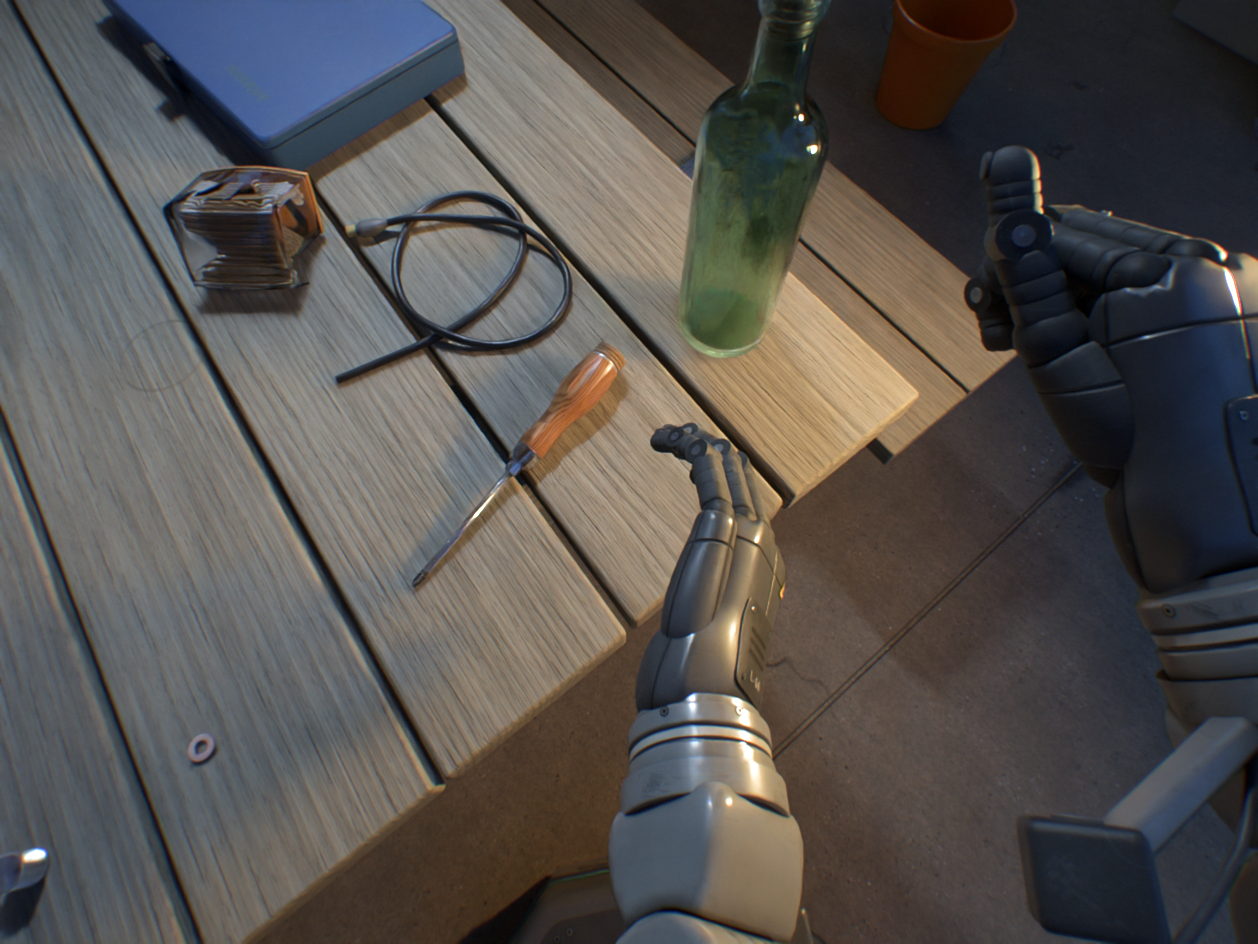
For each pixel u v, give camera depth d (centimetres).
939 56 152.4
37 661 44.8
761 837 24.5
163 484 50.4
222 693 44.0
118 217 62.2
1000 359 90.7
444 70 69.1
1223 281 20.6
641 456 51.8
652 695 28.2
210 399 53.7
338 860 39.9
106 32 74.1
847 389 54.6
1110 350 21.3
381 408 53.5
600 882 81.6
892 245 99.5
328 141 64.5
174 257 60.1
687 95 113.8
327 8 68.4
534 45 73.7
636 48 119.2
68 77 70.7
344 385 54.4
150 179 64.3
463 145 66.8
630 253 60.8
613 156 66.2
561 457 51.7
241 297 58.2
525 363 55.5
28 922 38.5
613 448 52.1
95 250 60.4
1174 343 20.1
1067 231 23.2
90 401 53.5
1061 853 16.2
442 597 46.9
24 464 51.1
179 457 51.4
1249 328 20.6
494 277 59.4
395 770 42.1
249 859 39.9
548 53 73.1
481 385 54.5
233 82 63.3
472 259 60.3
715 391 54.5
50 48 72.8
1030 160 21.9
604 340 56.6
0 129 67.2
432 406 53.6
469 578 47.5
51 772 41.8
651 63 117.4
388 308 57.9
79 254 60.2
